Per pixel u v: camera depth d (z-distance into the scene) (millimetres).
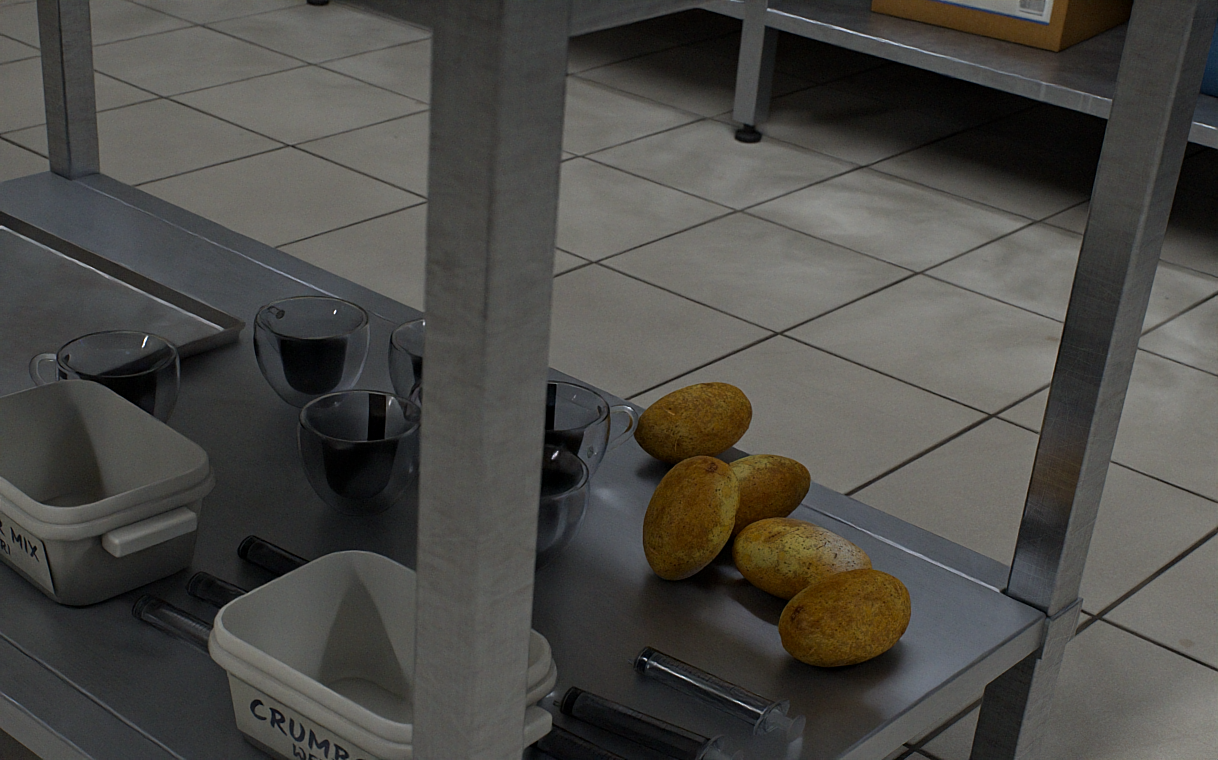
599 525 1481
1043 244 2687
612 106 3140
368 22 3506
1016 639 1378
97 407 1451
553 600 1382
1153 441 2157
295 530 1450
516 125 760
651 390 2203
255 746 1201
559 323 2356
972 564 1460
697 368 2266
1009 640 1370
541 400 844
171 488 1326
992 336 2393
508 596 885
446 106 767
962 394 2238
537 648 1175
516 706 926
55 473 1469
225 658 1159
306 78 3184
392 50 3355
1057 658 1449
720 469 1398
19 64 3167
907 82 3353
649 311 2404
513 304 803
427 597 891
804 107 3192
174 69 3191
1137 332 1311
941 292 2511
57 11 1995
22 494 1293
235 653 1156
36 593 1353
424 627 901
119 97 3043
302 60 3280
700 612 1378
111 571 1331
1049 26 2748
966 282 2546
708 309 2419
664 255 2573
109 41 3312
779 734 1252
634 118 3090
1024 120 3195
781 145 3009
